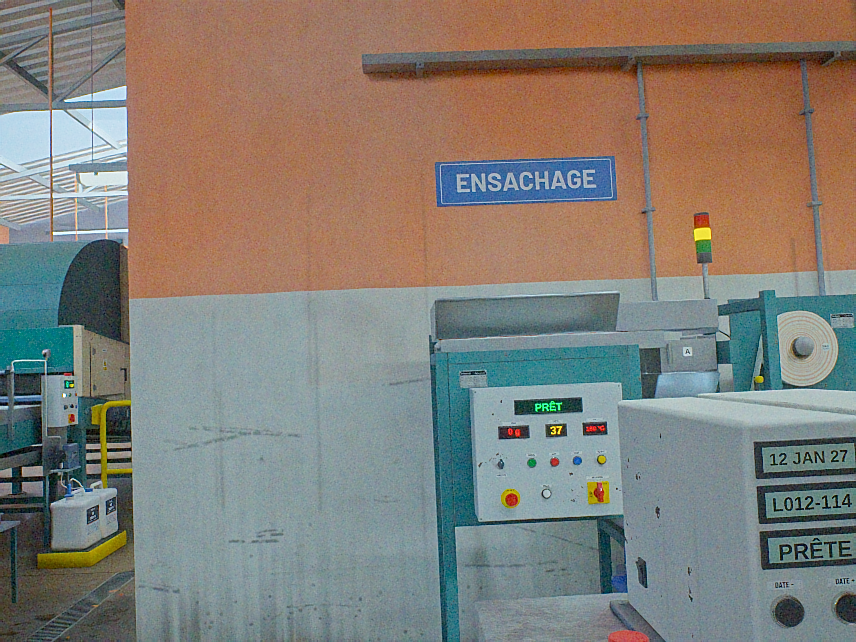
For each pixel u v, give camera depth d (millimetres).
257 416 3237
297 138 3321
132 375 3236
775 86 3389
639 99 3335
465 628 3198
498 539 3226
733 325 2857
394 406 3253
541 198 3325
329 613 3189
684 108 3372
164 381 3237
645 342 2564
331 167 3316
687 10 3403
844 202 3361
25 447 5418
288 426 3237
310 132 3325
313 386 3251
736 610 702
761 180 3359
